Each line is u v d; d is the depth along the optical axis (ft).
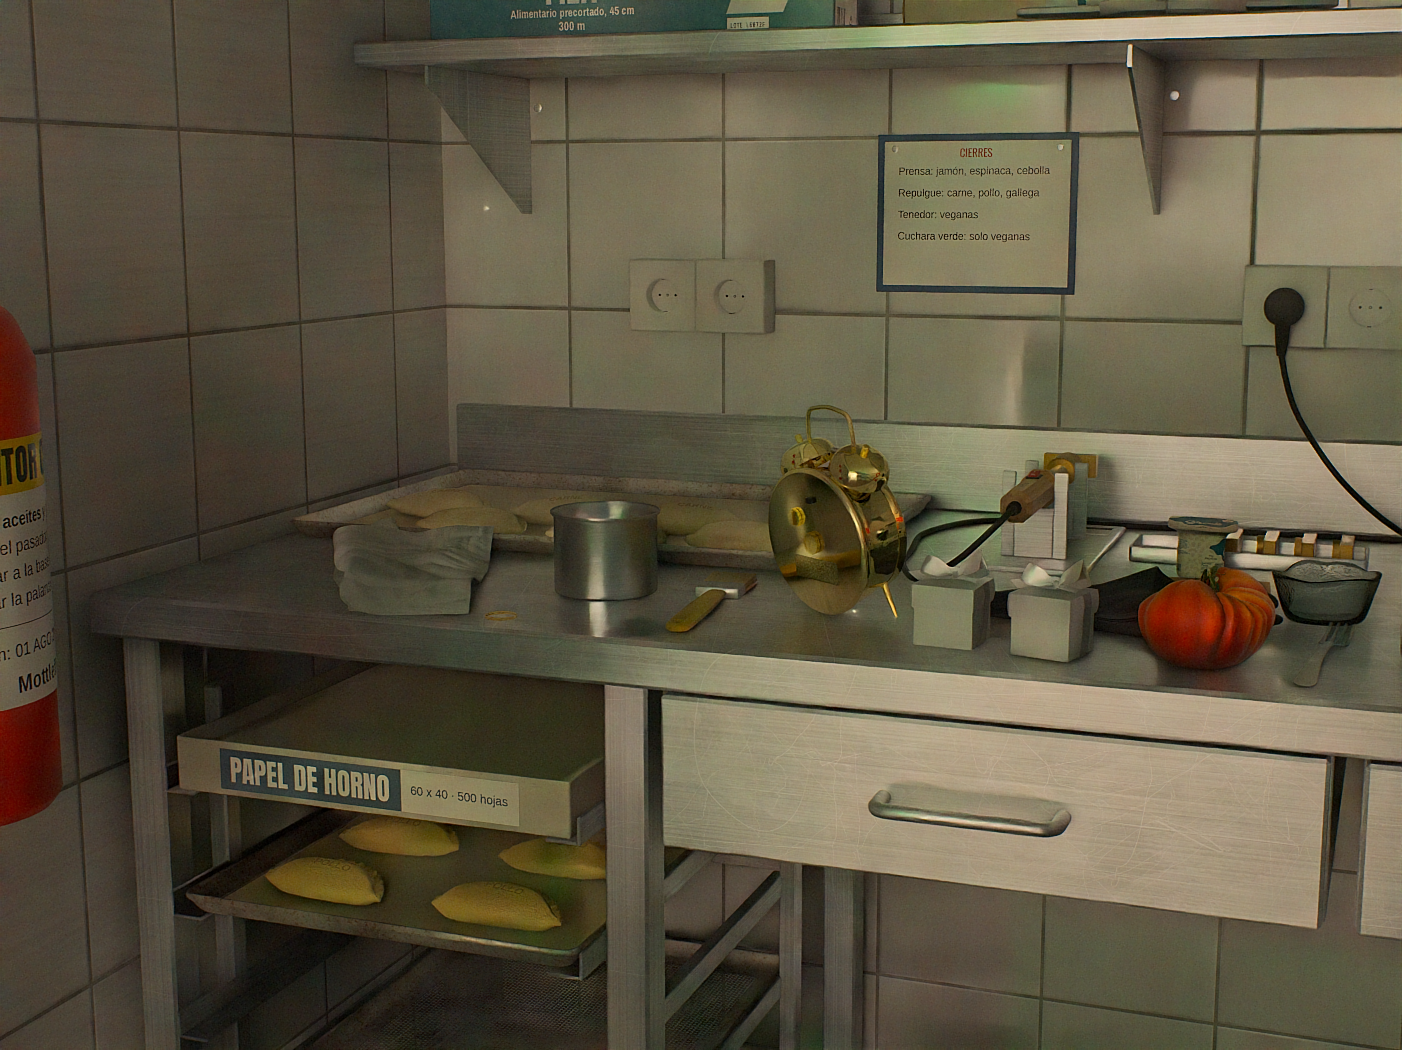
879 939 7.445
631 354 7.417
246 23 6.268
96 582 5.714
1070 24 5.762
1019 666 4.682
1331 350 6.485
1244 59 6.416
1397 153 6.310
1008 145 6.754
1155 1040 7.109
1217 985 6.990
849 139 6.967
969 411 6.972
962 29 5.880
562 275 7.468
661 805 5.216
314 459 6.816
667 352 7.362
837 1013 7.320
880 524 5.102
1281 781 4.415
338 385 6.939
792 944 6.919
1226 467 6.610
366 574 5.530
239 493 6.389
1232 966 6.958
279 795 5.490
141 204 5.809
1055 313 6.801
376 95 7.070
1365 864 4.377
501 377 7.637
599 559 5.418
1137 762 4.530
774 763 4.870
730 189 7.162
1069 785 4.599
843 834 4.833
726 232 7.196
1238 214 6.522
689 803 4.976
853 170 6.980
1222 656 4.542
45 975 5.600
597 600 5.443
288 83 6.519
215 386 6.224
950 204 6.863
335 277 6.876
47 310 5.437
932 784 4.725
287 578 5.782
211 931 6.386
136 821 5.749
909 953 7.409
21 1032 5.515
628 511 5.689
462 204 7.574
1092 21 5.737
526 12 6.708
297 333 6.664
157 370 5.931
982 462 6.919
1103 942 7.119
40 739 4.655
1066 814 4.588
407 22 7.252
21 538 4.543
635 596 5.468
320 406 6.832
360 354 7.071
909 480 7.029
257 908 5.578
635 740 5.095
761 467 7.230
